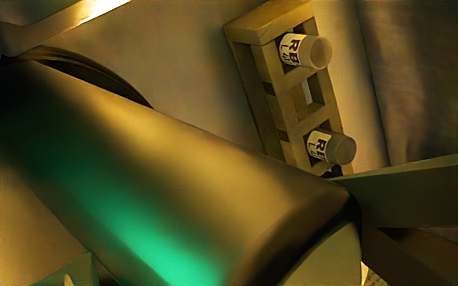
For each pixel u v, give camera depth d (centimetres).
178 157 12.4
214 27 33.3
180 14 31.9
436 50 35.3
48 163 14.5
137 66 31.1
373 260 10.5
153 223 10.5
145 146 13.4
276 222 9.3
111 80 28.7
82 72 27.8
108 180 12.4
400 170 9.5
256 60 32.4
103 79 28.5
